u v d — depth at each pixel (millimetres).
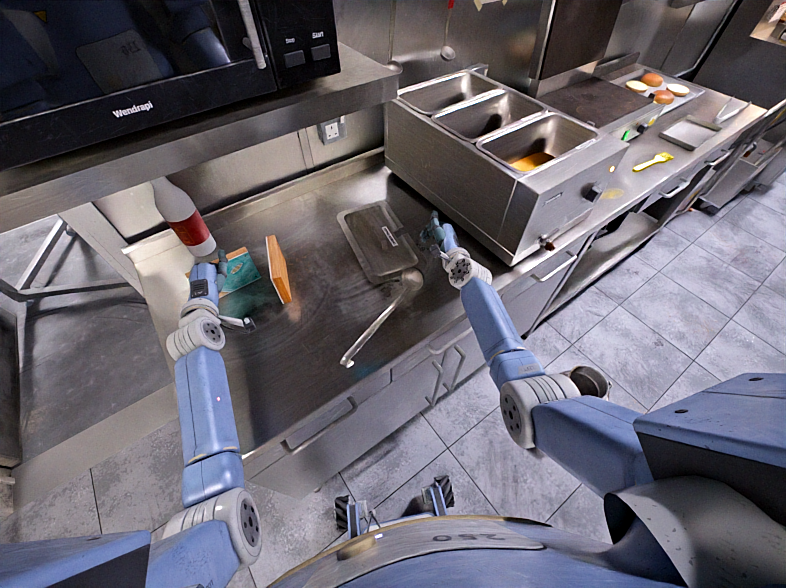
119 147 433
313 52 487
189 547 304
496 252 908
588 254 1909
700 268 2111
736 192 2260
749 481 151
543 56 1156
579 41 1201
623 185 1141
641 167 1190
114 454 1469
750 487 151
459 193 915
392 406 1113
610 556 177
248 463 728
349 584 177
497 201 813
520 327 1500
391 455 1470
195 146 461
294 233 1001
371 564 195
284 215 1050
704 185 1930
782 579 122
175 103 434
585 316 1898
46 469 1430
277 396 707
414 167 1029
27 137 371
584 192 850
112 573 166
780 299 1965
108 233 861
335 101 537
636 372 1695
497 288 876
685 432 179
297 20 452
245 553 392
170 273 910
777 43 2042
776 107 1615
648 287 2020
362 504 1284
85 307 1942
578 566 158
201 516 401
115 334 1834
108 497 1370
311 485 1183
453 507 1353
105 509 1344
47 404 1601
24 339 1815
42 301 1969
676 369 1703
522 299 1187
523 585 128
